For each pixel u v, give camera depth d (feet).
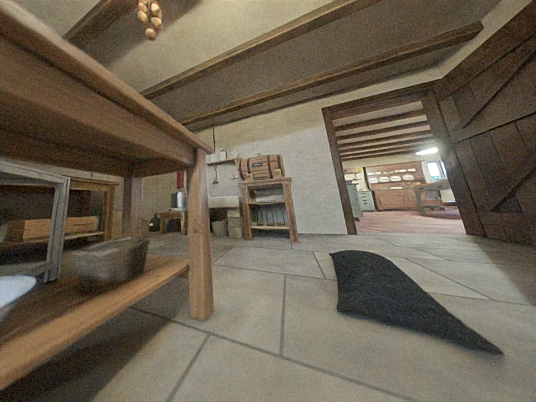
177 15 3.556
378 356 1.134
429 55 4.796
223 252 3.860
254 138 7.290
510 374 0.987
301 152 6.369
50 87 0.741
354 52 4.604
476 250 3.298
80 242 5.458
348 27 3.938
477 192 4.216
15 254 4.367
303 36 4.108
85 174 6.163
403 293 1.500
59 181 2.709
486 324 1.380
